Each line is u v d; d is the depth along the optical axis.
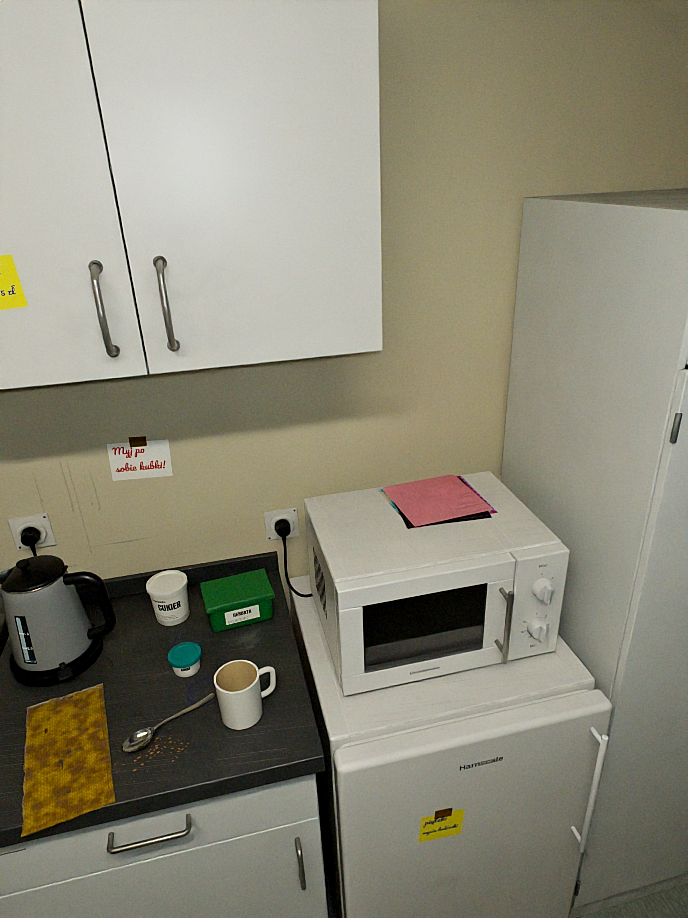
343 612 1.118
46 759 1.082
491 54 1.203
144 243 0.926
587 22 1.219
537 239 1.290
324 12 0.857
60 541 1.420
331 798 1.254
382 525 1.286
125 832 1.071
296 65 0.876
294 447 1.459
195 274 0.962
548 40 1.216
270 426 1.422
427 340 1.423
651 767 1.370
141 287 0.951
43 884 1.077
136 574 1.486
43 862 1.055
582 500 1.259
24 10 0.782
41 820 0.980
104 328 0.921
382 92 1.186
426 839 1.226
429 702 1.205
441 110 1.224
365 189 0.968
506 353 1.485
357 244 1.000
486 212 1.331
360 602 1.118
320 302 1.026
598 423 1.171
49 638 1.215
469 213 1.323
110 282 0.938
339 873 1.318
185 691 1.214
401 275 1.345
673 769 1.395
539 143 1.296
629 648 1.180
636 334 1.034
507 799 1.234
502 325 1.452
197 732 1.125
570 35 1.222
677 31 1.266
